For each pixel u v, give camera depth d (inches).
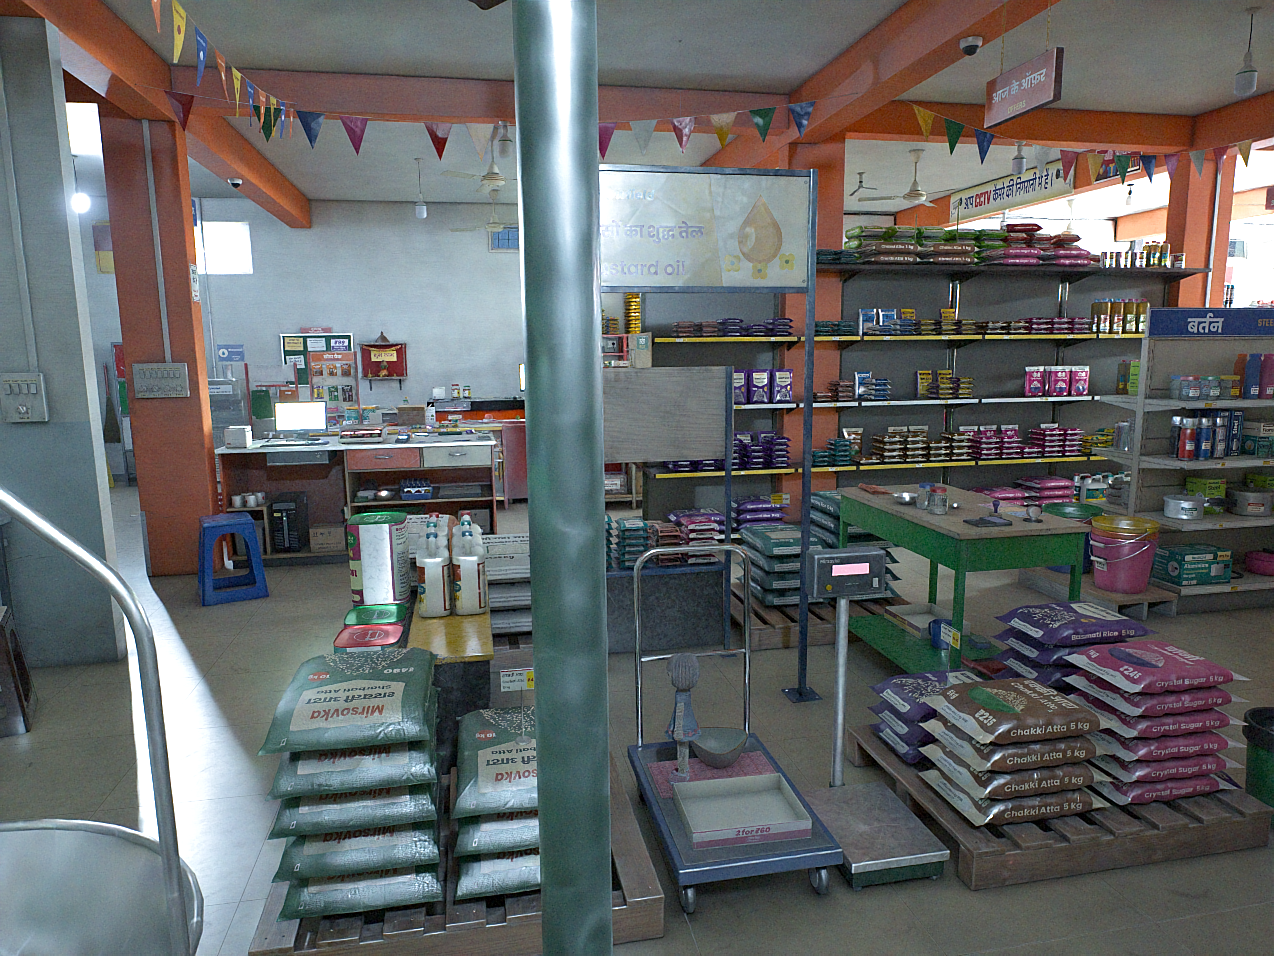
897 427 261.61
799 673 142.89
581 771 13.73
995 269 245.19
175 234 213.50
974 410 269.10
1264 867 94.74
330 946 77.93
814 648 166.08
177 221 213.12
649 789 101.09
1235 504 184.16
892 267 238.94
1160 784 98.71
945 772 98.10
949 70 218.62
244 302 393.51
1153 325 187.24
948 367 265.32
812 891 91.83
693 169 125.85
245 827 105.48
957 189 386.02
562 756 13.67
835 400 245.79
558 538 13.08
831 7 177.19
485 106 223.00
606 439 152.61
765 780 99.78
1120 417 280.01
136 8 172.79
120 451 393.24
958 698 99.45
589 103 12.29
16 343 151.26
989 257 253.27
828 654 162.75
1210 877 93.14
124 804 111.12
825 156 242.91
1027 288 265.96
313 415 242.99
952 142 207.60
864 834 96.00
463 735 92.25
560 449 12.85
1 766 121.71
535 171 12.26
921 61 172.46
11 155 146.11
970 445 261.38
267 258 392.44
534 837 83.26
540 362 12.71
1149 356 187.61
